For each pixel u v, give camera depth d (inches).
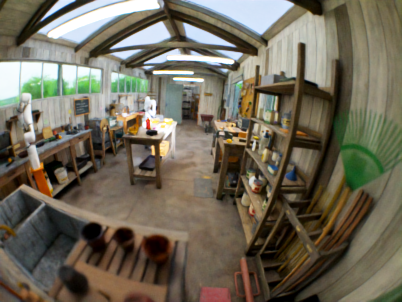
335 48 24.25
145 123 100.65
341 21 17.76
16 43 22.38
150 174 89.05
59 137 62.26
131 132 77.95
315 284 22.87
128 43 111.48
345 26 17.28
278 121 54.61
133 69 178.55
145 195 82.28
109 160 119.14
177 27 112.23
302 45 24.12
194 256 48.94
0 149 26.64
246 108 112.23
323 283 20.38
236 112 224.26
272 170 44.54
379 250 9.77
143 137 77.07
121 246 16.27
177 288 13.78
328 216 28.63
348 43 18.89
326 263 21.71
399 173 10.02
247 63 115.65
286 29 47.77
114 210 66.40
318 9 23.09
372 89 15.89
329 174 31.44
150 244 18.04
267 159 57.35
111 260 16.02
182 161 131.30
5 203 14.96
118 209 67.71
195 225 65.01
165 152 116.90
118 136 150.91
